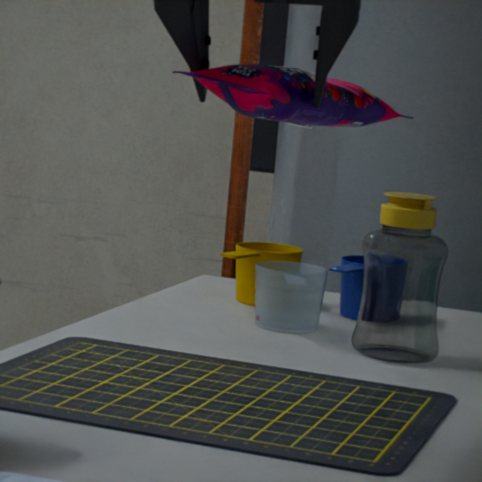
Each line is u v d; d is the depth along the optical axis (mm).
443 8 1488
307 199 1626
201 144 2266
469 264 1506
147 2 2269
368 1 1540
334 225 1587
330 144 1590
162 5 798
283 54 1739
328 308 1309
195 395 932
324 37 801
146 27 2274
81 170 2336
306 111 851
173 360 1029
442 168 1504
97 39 2303
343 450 832
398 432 883
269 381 990
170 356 1042
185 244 2293
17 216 2381
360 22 1549
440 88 1497
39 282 2381
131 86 2293
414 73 1509
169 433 836
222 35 2236
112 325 1147
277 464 801
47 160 2353
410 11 1506
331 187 1590
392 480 789
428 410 946
